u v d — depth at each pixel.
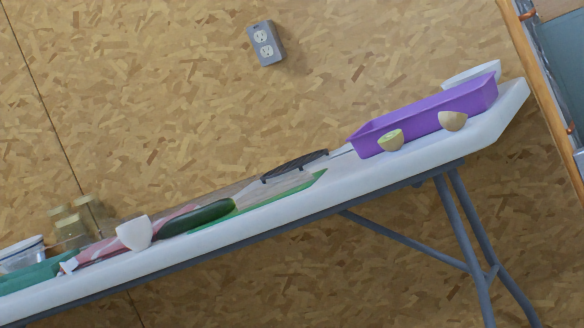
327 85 3.514
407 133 3.020
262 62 3.491
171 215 3.330
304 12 3.506
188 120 3.613
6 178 3.763
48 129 3.713
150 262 3.004
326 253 3.568
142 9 3.607
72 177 3.713
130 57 3.630
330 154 3.451
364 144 3.042
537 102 3.397
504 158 3.431
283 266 3.600
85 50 3.659
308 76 3.523
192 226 3.067
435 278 3.509
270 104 3.555
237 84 3.570
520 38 3.400
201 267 3.655
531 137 3.409
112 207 3.695
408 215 3.505
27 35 3.695
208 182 3.621
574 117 3.575
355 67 3.492
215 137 3.601
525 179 3.425
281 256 3.598
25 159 3.741
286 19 3.519
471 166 3.453
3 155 3.756
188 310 3.680
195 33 3.580
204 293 3.663
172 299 3.687
